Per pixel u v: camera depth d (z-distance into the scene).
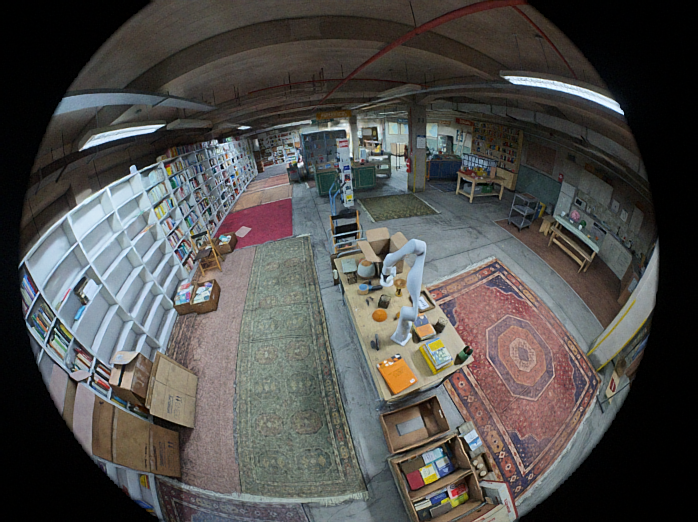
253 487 0.772
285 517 0.524
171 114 2.230
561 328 1.469
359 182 5.778
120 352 1.044
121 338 1.264
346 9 0.691
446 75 2.366
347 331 2.234
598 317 1.160
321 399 1.599
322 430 1.336
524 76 0.583
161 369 1.296
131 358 0.995
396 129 10.586
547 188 4.101
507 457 0.635
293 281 3.010
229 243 3.801
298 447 1.191
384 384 1.068
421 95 3.598
